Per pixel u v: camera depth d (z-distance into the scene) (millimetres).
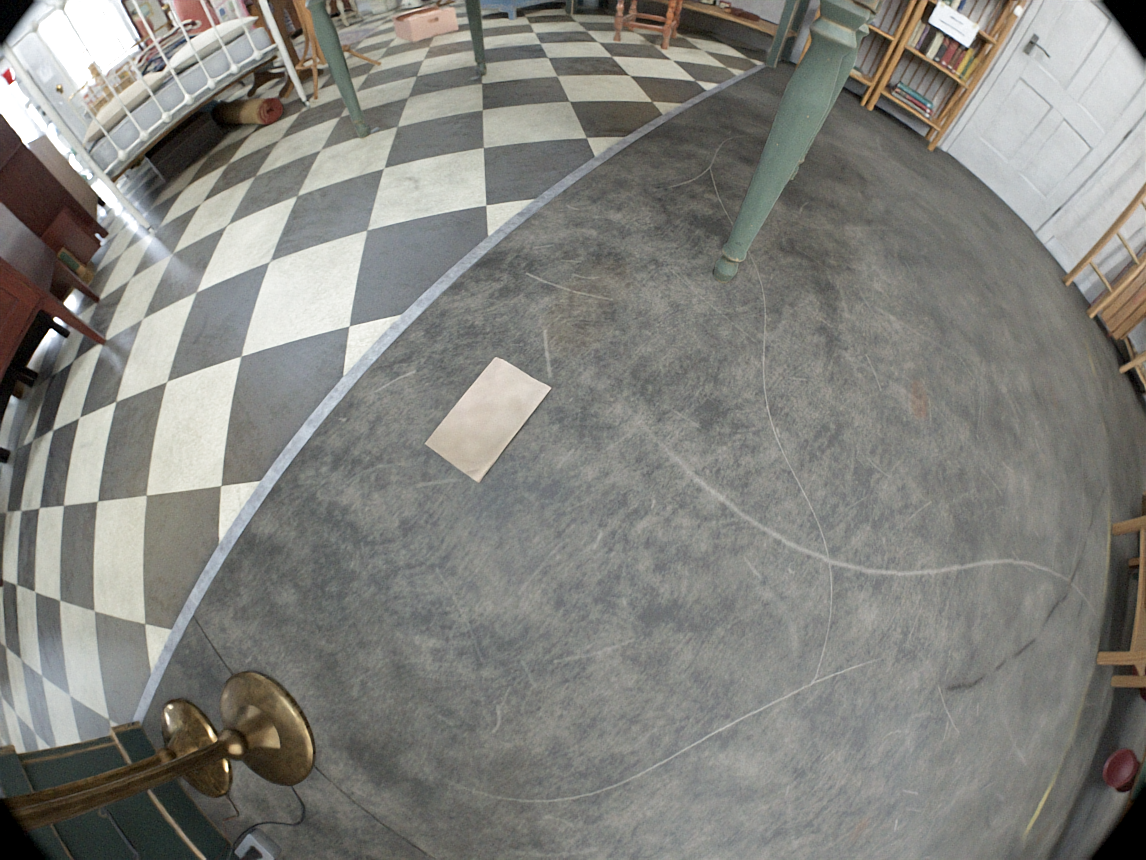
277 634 473
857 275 761
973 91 852
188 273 775
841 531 548
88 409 612
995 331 741
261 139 1077
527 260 734
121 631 418
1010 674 395
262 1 581
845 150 1032
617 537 550
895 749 387
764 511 563
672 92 1090
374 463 584
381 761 410
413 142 933
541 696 465
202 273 769
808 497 570
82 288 681
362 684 457
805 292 727
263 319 694
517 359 652
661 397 630
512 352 657
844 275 757
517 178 841
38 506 482
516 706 459
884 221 867
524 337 668
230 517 539
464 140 923
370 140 959
